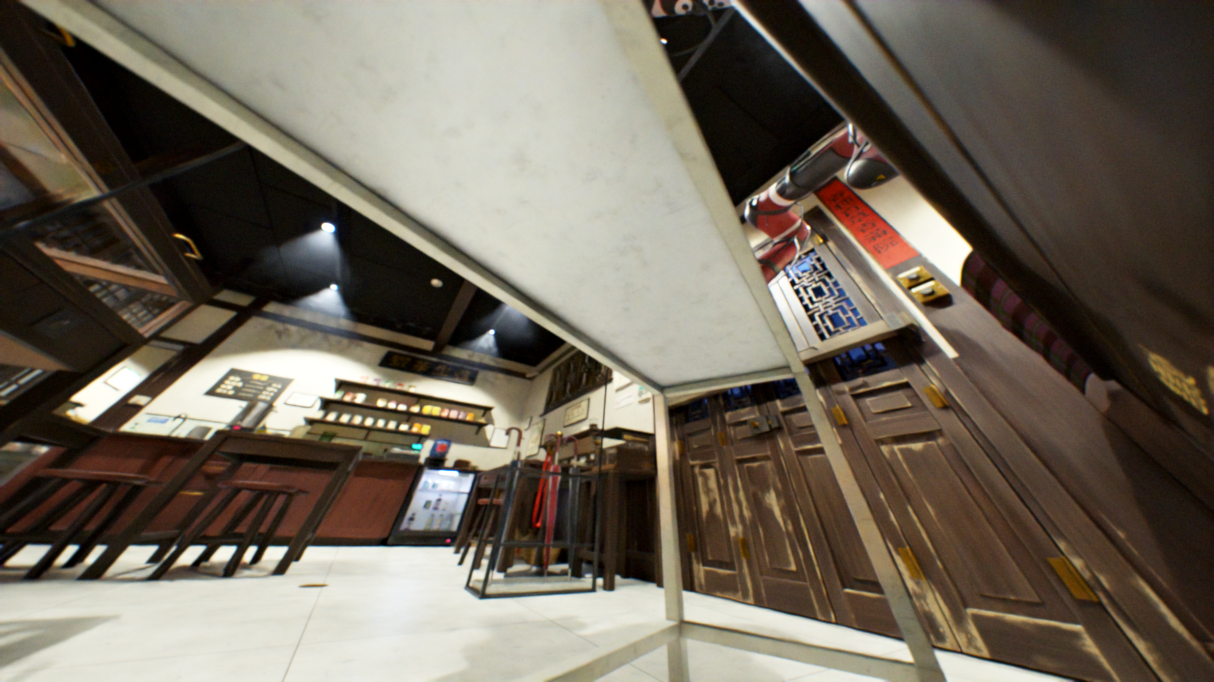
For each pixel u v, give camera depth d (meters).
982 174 0.263
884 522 1.040
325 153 0.359
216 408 3.205
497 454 4.317
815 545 1.162
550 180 0.377
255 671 0.591
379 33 0.268
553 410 3.881
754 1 0.251
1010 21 0.110
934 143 0.277
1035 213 0.250
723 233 0.409
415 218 0.433
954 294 1.161
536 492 3.134
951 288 1.176
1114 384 0.812
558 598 1.248
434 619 0.931
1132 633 0.664
